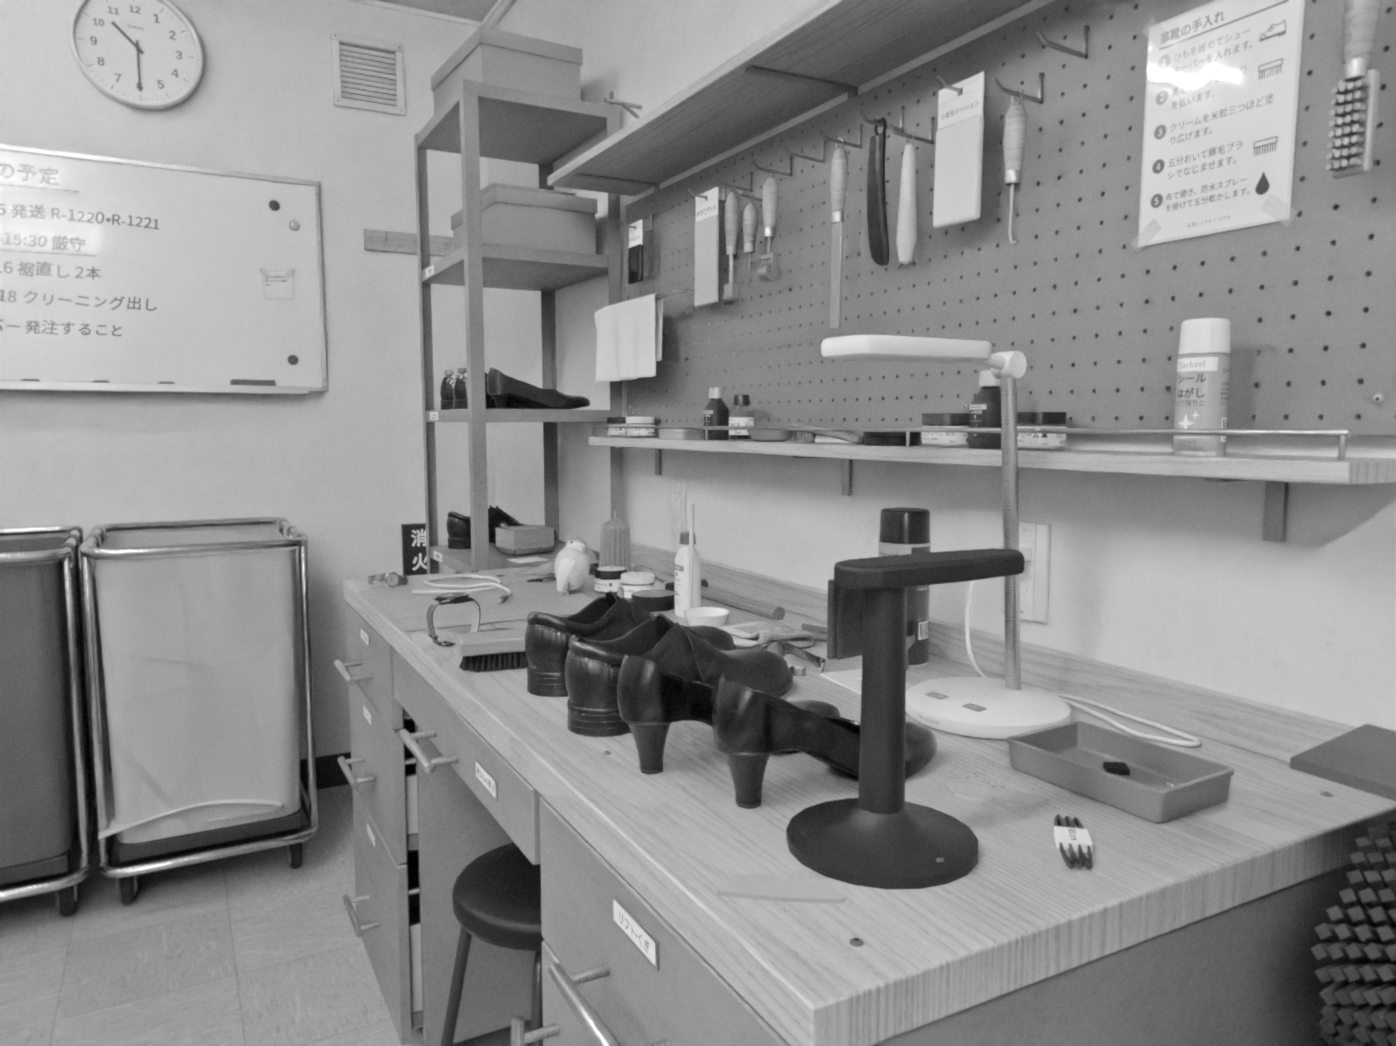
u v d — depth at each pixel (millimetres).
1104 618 1132
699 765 911
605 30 2281
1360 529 886
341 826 2770
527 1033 910
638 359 1971
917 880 670
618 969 786
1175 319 1010
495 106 2111
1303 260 896
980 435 1178
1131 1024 690
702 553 1986
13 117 2544
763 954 588
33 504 2636
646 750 881
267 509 2913
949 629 1312
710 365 1874
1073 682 1135
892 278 1396
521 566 2182
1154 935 678
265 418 2889
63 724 2213
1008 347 1210
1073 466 1015
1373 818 804
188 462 2802
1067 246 1125
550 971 798
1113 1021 680
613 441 2062
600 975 799
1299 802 827
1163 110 1009
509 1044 1802
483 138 2347
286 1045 1804
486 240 2211
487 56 2103
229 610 2317
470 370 2086
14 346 2576
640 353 1965
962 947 597
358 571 3054
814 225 1555
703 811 803
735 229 1691
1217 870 707
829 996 546
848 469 1531
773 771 895
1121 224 1061
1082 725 949
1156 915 677
